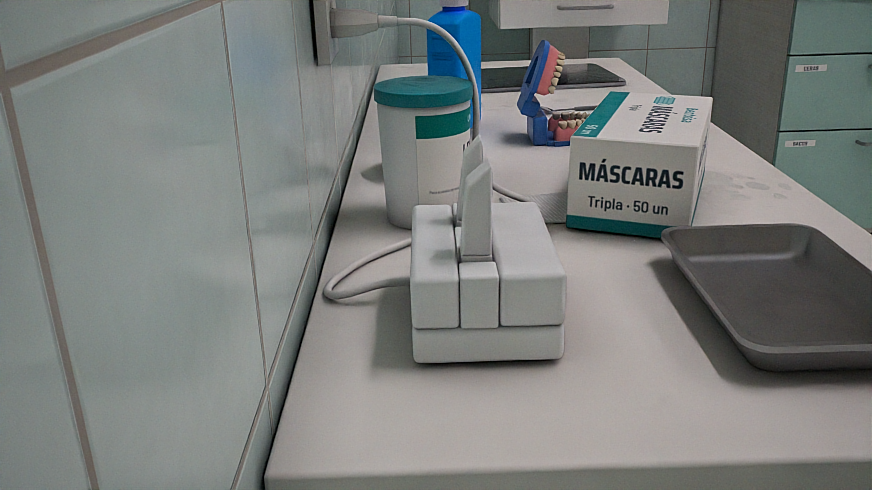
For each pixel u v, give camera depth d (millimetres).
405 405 446
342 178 835
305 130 592
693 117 707
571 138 654
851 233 662
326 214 697
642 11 2173
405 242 659
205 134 325
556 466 394
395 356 496
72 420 199
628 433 416
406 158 669
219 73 350
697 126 677
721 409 434
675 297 561
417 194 680
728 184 786
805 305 541
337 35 663
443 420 432
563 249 648
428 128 656
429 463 398
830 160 2287
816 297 552
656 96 790
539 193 780
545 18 2176
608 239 665
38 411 182
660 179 640
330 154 739
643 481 396
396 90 660
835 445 402
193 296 302
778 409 432
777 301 548
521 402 445
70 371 198
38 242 184
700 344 499
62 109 198
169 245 276
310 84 625
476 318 468
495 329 473
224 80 359
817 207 722
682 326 522
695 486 398
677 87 2776
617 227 667
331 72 766
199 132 317
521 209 561
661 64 2746
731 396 445
